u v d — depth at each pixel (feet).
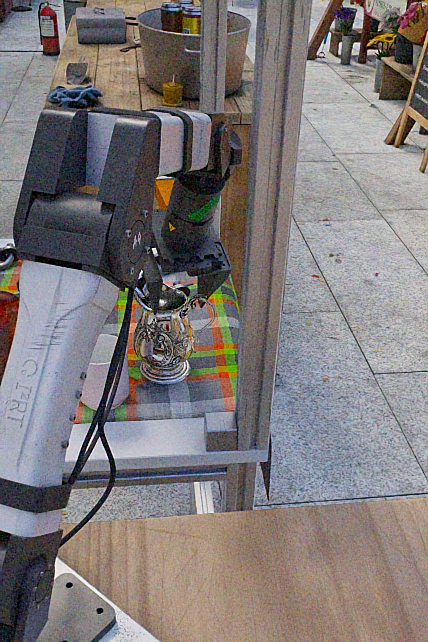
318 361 7.859
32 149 1.722
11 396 1.631
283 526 2.316
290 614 2.038
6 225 10.657
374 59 21.449
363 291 9.235
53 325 1.642
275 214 2.284
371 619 2.032
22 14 26.521
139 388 3.170
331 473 6.375
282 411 7.101
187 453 2.830
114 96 6.401
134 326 3.610
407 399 7.326
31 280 1.677
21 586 1.575
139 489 6.145
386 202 11.843
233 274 7.058
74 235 1.659
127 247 1.688
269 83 2.034
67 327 1.642
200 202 2.543
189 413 3.035
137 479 2.918
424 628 2.012
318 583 2.131
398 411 7.155
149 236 1.818
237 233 6.806
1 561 1.563
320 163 13.395
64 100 5.969
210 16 3.644
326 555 2.221
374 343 8.198
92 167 1.823
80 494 6.075
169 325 3.042
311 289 9.244
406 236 10.719
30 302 1.667
